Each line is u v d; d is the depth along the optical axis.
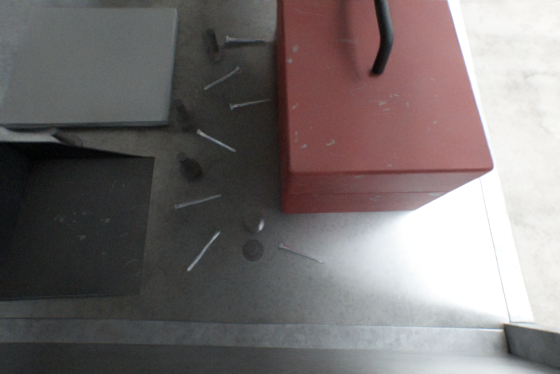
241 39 0.635
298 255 0.499
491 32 0.986
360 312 0.472
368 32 0.401
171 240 0.502
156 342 0.452
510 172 0.824
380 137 0.350
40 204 0.513
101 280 0.475
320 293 0.480
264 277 0.486
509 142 0.855
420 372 0.340
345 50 0.391
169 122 0.575
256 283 0.483
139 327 0.458
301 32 0.399
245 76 0.613
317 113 0.359
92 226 0.503
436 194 0.427
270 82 0.610
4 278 0.474
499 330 0.469
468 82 0.378
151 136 0.565
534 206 0.794
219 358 0.377
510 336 0.459
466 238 0.514
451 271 0.496
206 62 0.623
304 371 0.331
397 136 0.351
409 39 0.399
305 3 0.416
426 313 0.474
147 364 0.342
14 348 0.411
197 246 0.500
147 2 0.674
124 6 0.668
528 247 0.758
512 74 0.933
